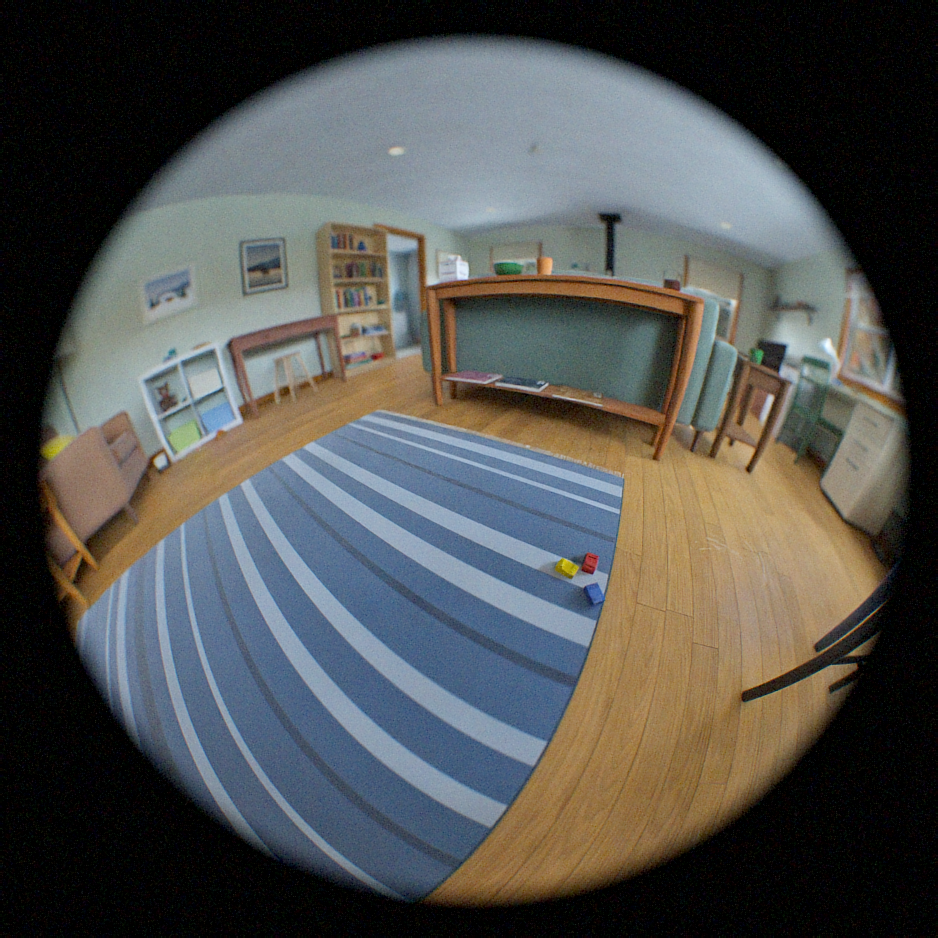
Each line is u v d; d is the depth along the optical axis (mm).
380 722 255
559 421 1255
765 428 693
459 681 331
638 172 887
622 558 538
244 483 810
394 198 1820
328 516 672
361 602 454
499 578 515
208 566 447
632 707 251
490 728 258
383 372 2539
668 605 408
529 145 904
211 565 453
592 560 516
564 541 595
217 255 895
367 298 2343
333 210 1569
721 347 657
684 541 552
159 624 234
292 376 1973
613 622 405
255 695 229
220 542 532
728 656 257
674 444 1062
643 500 718
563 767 189
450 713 281
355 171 1090
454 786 171
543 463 902
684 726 183
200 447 1215
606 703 271
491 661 362
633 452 984
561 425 1211
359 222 1917
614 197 1484
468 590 491
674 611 391
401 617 434
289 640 350
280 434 1246
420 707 287
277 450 1067
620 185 1208
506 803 143
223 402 1584
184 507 653
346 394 1857
